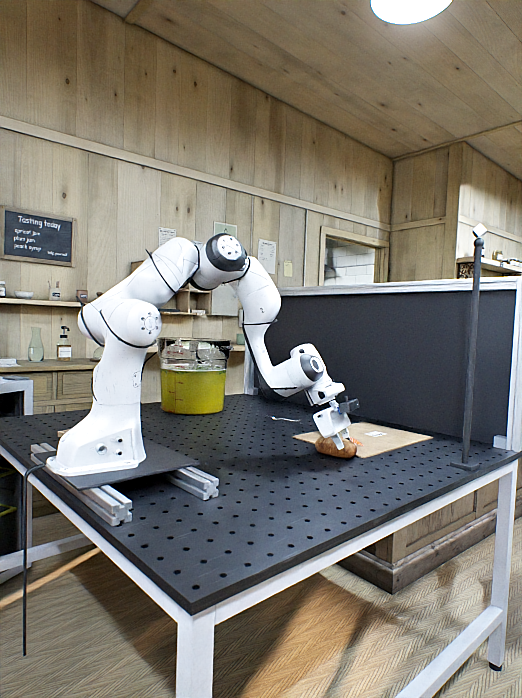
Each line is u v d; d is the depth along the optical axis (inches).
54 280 117.14
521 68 133.27
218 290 145.88
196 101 139.79
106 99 122.43
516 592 78.44
